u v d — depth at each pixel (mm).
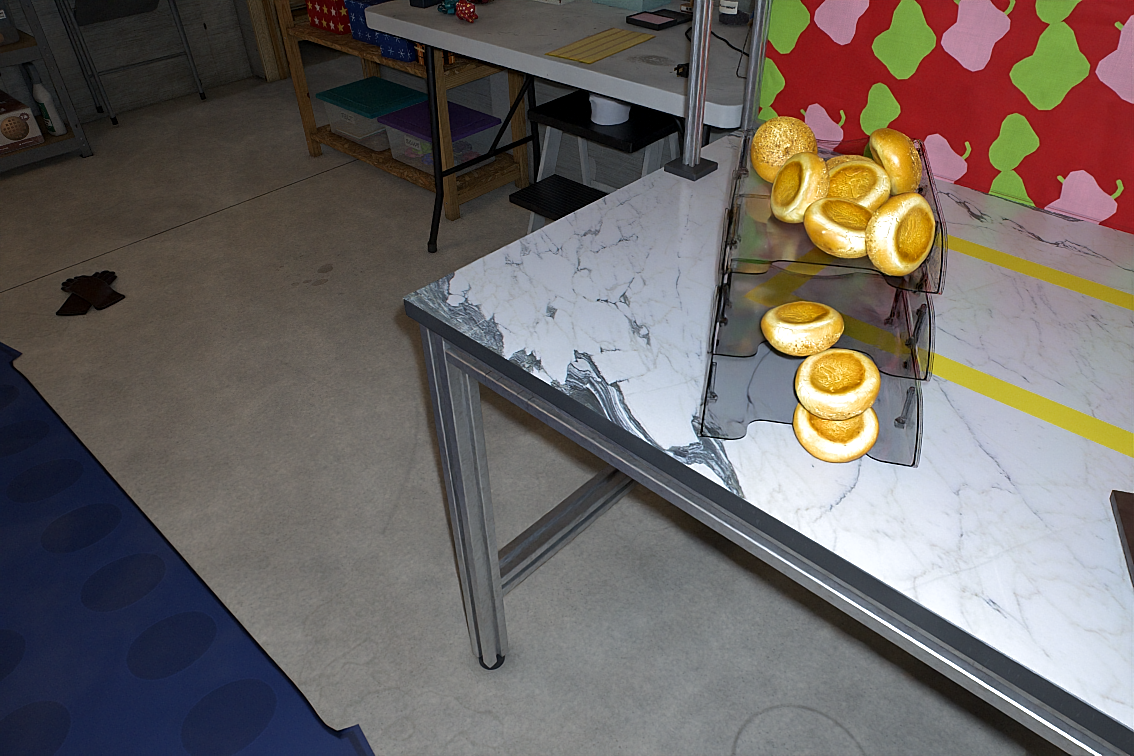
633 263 1026
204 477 1828
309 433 1939
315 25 2963
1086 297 939
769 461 737
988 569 636
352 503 1754
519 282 996
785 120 883
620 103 2181
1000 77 1079
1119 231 1061
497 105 2931
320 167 3192
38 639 1474
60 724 1343
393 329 2281
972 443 750
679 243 1064
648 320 923
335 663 1445
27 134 3179
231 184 3085
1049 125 1064
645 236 1082
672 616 1506
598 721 1347
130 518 1726
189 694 1389
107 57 3615
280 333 2278
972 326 898
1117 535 660
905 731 1321
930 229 726
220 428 1961
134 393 2078
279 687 1405
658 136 2206
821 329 709
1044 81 1045
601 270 1014
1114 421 769
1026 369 835
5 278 2560
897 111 1196
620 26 1999
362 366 2146
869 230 714
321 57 4359
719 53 1805
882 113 1213
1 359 2206
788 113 1322
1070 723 577
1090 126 1032
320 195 2989
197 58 3900
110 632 1488
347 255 2625
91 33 3531
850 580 654
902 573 635
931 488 706
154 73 3786
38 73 3448
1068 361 844
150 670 1426
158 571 1609
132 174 3182
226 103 3813
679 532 1667
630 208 1148
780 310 754
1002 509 685
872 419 718
